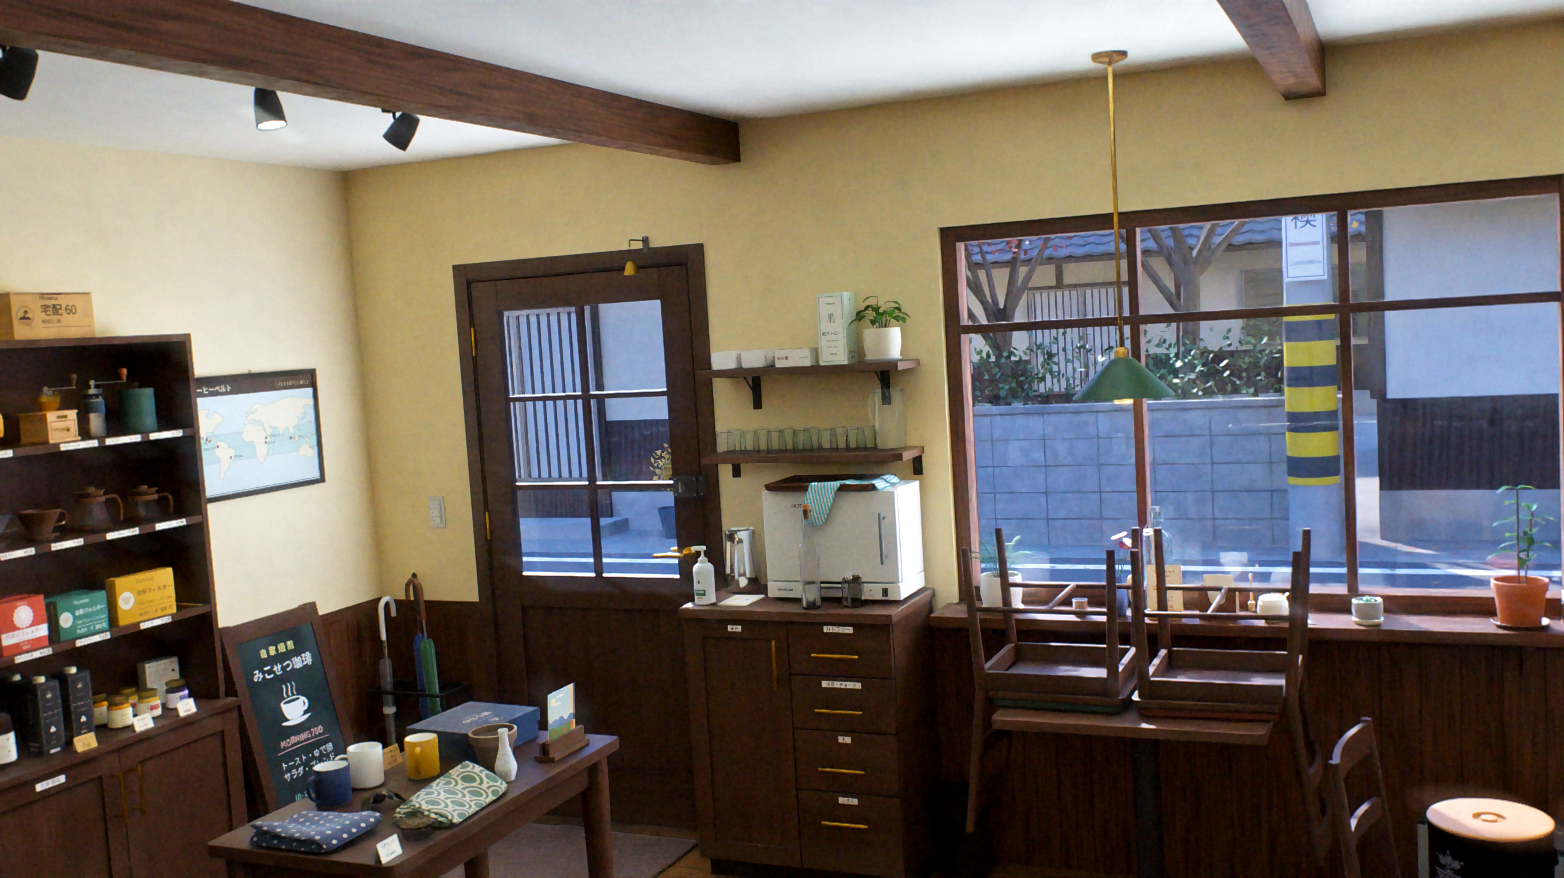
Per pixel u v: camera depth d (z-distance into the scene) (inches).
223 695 174.66
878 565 171.76
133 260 175.82
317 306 205.18
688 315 190.44
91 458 169.15
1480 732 156.41
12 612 149.86
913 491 176.09
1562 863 130.72
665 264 191.06
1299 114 157.56
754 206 185.13
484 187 201.60
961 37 136.81
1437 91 151.83
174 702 170.07
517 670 207.57
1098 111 166.29
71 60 122.81
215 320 187.65
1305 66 134.82
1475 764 156.95
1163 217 165.68
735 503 190.63
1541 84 147.88
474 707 146.37
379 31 118.85
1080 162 167.72
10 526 159.22
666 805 199.64
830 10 121.36
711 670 176.92
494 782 126.73
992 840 180.65
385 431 213.06
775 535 176.91
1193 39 145.36
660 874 183.47
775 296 185.22
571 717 140.39
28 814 148.29
